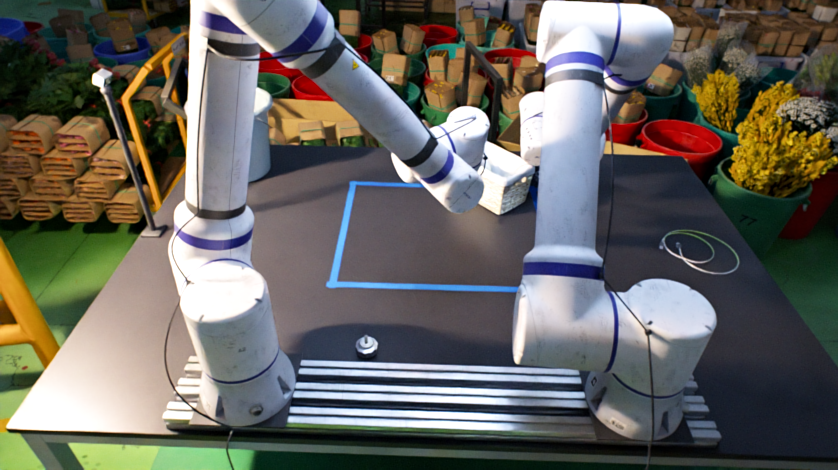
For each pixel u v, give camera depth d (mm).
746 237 2889
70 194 2863
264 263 1606
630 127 3346
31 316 2009
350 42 4520
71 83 2869
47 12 6695
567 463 1833
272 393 1129
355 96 946
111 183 2832
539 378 1240
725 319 1452
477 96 3571
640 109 3319
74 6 6918
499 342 1377
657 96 3857
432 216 1808
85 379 1268
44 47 4058
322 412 1160
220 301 1008
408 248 1672
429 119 3544
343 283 1542
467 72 3012
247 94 989
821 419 1211
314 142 2956
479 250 1669
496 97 2573
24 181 2839
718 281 1572
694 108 3800
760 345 1381
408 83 3796
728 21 4423
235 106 983
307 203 1858
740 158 2716
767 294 1532
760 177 2648
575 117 1070
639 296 1035
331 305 1472
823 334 2633
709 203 1895
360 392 1211
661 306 1015
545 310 1018
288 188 1931
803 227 3165
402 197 1896
